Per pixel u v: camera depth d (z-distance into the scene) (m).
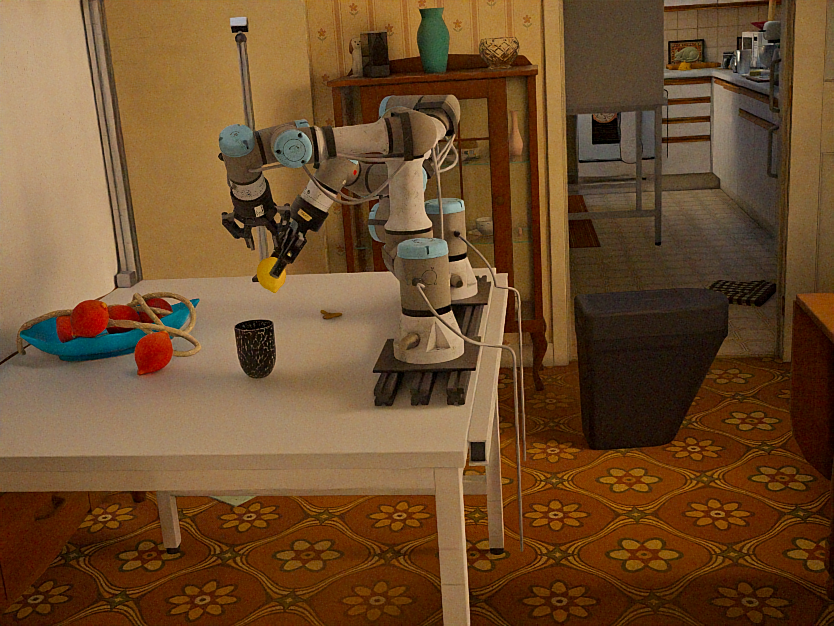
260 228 2.615
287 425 1.669
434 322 1.809
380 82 3.678
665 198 7.738
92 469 1.606
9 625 2.608
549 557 2.761
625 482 3.166
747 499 3.008
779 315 4.141
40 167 2.307
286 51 3.856
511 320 3.886
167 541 2.901
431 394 1.764
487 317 2.196
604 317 3.270
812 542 2.748
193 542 2.972
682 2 7.878
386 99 2.264
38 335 2.096
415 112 1.755
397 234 1.891
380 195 2.158
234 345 2.114
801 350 2.444
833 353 2.438
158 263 4.126
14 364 2.085
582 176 8.026
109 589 2.748
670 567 2.673
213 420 1.711
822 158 3.850
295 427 1.658
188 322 2.305
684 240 6.332
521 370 2.314
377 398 1.721
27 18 2.256
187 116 3.952
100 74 2.567
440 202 1.853
